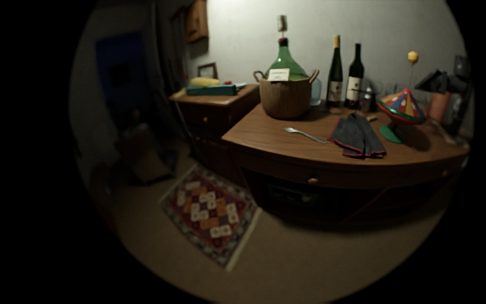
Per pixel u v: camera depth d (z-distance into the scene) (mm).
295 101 379
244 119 445
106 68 971
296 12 457
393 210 298
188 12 570
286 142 303
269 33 554
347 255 212
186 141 1316
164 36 889
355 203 345
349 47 440
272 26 531
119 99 1546
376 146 210
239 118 526
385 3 249
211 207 597
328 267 181
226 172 745
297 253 312
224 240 383
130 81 1857
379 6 275
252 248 355
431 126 192
